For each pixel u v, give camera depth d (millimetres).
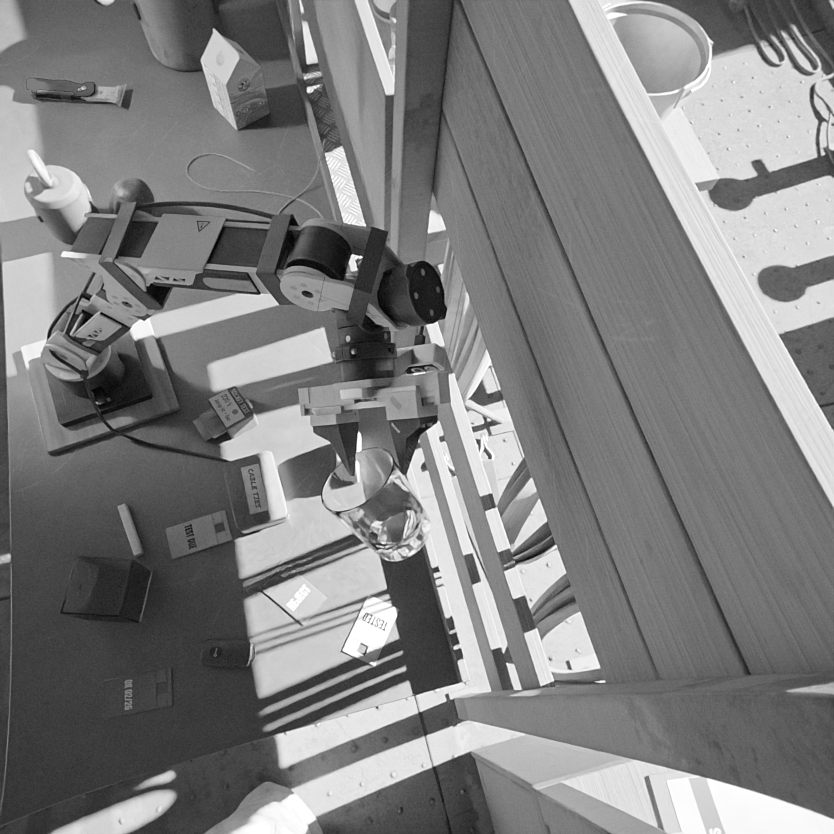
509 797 1196
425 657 922
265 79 1359
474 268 823
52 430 1022
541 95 536
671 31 1168
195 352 1100
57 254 1166
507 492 1097
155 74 1349
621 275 470
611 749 565
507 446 1942
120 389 1039
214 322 1125
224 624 929
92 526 977
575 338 570
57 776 850
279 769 1584
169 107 1316
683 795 874
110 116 1299
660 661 549
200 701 889
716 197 2358
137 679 894
